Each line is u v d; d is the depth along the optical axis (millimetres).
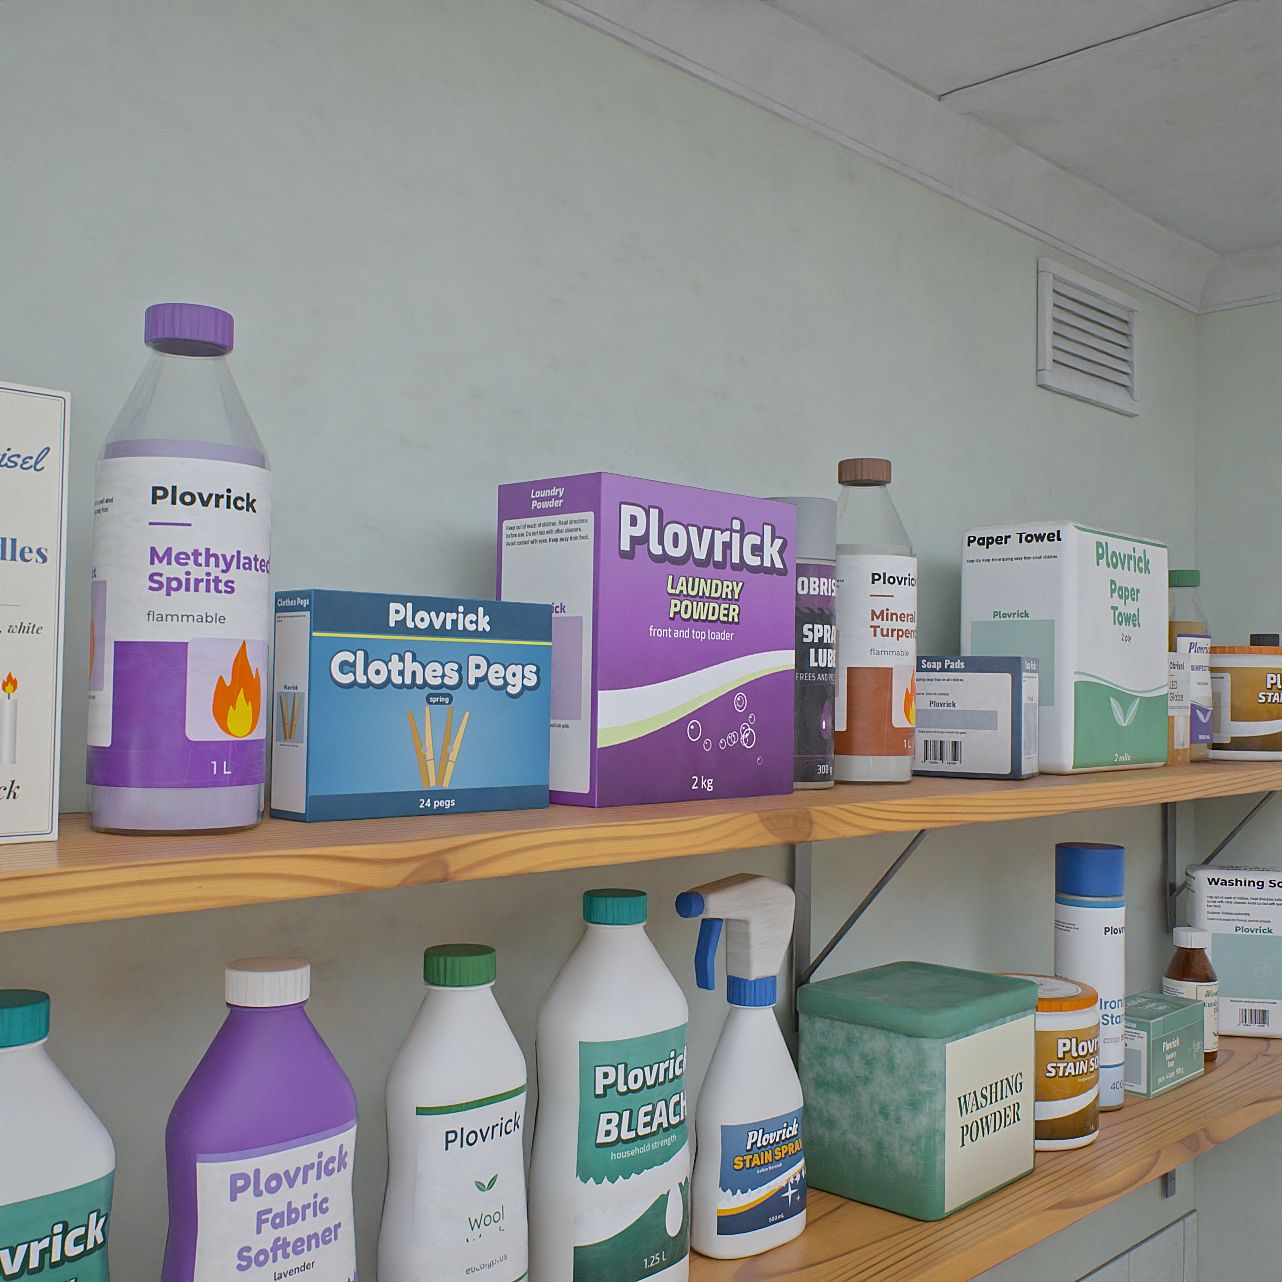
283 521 870
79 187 781
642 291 1101
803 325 1247
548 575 874
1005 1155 1122
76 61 781
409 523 939
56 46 773
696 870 1137
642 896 912
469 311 978
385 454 926
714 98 1166
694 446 1142
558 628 866
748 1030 998
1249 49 1205
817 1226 1038
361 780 747
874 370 1324
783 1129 1003
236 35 852
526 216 1016
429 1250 778
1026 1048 1150
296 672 738
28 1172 615
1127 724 1317
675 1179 905
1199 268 1784
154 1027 806
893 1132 1066
